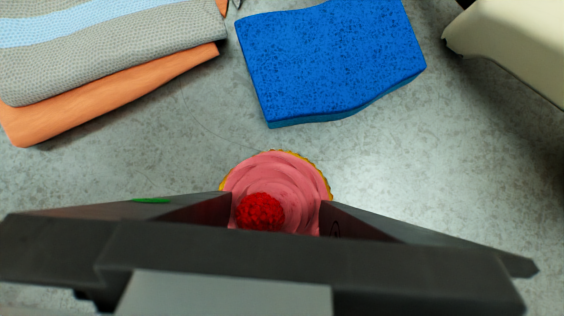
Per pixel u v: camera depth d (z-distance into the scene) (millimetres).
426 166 198
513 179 196
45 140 195
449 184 196
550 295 189
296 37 179
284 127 201
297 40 179
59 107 188
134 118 201
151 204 68
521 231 193
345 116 192
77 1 192
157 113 202
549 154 198
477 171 197
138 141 200
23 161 199
